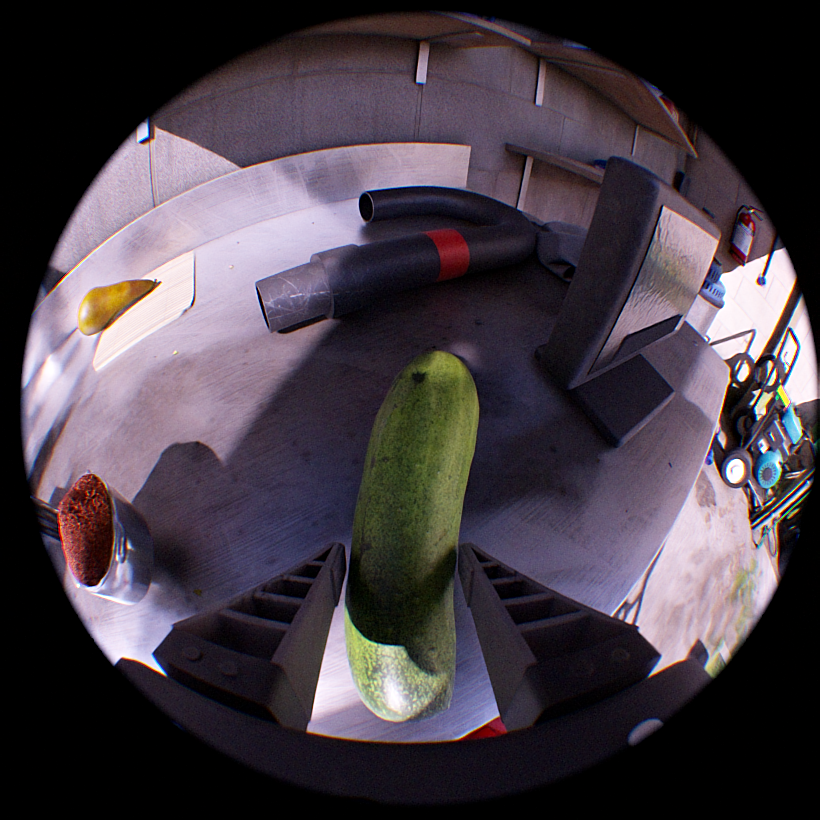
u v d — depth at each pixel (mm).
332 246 315
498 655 57
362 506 115
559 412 193
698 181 896
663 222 79
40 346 170
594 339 125
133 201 211
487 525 147
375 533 105
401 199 343
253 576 121
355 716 84
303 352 210
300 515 143
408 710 67
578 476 165
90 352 205
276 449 163
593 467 169
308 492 151
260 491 148
